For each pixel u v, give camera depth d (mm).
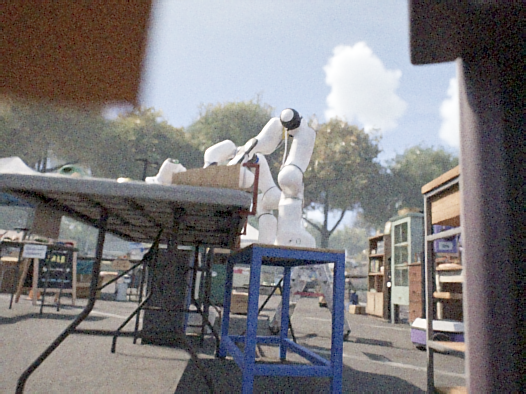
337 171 33259
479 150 784
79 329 1430
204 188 1279
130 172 33117
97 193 1244
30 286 5808
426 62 851
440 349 1800
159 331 2985
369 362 2788
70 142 32551
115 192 1248
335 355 1779
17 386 1371
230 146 2504
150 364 2281
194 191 1272
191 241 2734
